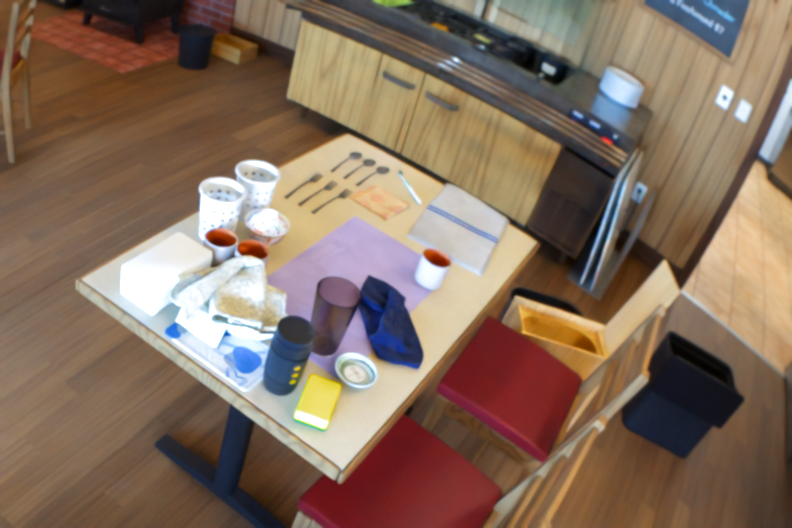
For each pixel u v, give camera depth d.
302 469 2.244
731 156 2.731
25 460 2.119
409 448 1.752
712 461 2.556
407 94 3.185
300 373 1.347
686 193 3.066
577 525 2.242
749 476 2.539
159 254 1.520
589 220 2.923
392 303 1.598
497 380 1.962
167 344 1.457
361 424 1.391
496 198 3.204
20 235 2.806
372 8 2.993
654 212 3.277
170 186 3.167
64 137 3.364
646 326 1.735
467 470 1.733
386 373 1.492
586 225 2.948
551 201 3.012
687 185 3.033
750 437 2.709
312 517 1.620
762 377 3.052
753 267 3.917
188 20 4.622
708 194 2.963
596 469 2.422
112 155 3.292
